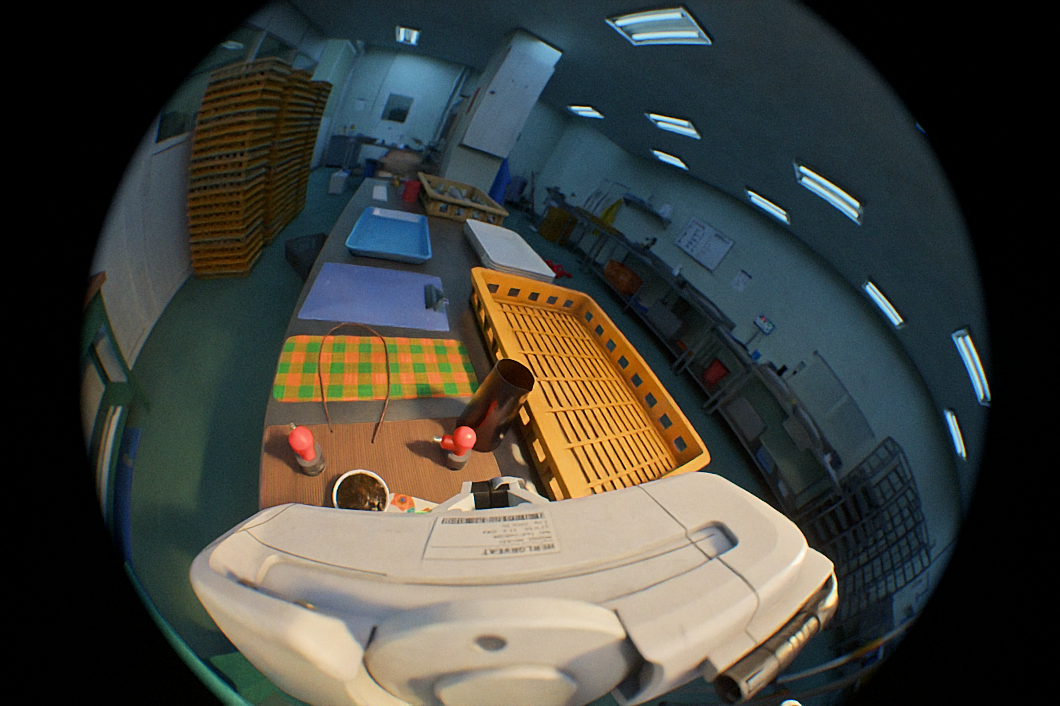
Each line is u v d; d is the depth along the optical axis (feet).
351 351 1.259
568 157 18.953
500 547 0.224
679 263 12.373
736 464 7.869
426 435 1.147
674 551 0.198
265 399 2.914
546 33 3.545
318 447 0.777
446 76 12.005
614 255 15.940
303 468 0.709
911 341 2.776
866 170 1.307
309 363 1.075
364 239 2.116
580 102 8.734
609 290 14.830
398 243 2.324
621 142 12.419
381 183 3.803
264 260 4.623
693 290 11.797
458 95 13.583
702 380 9.904
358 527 0.235
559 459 1.082
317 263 1.595
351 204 2.625
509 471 1.228
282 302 4.216
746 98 2.601
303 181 5.991
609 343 9.557
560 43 3.955
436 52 6.044
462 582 0.181
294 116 3.099
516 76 4.624
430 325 1.691
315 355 1.123
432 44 5.146
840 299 5.974
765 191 6.213
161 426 1.280
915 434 2.722
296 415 0.886
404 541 0.224
